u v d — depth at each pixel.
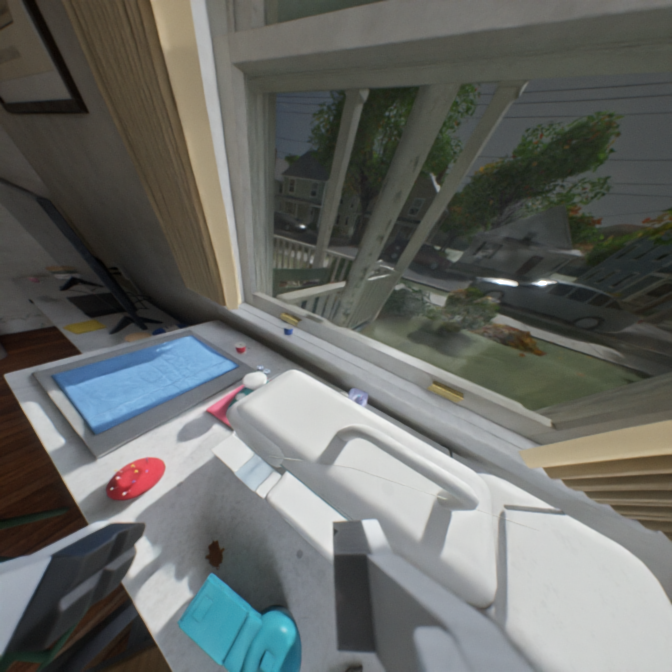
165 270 0.831
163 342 0.551
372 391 0.521
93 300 0.973
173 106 0.267
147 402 0.390
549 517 0.141
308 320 0.577
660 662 0.095
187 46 0.227
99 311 0.913
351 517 0.139
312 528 0.241
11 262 1.098
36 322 1.317
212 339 0.621
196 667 0.189
